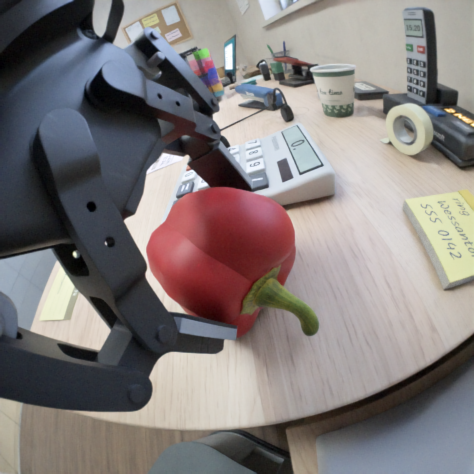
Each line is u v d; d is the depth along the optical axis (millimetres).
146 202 279
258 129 325
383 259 121
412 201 128
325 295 121
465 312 74
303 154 183
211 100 97
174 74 80
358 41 353
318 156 170
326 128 263
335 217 158
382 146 199
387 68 322
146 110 58
